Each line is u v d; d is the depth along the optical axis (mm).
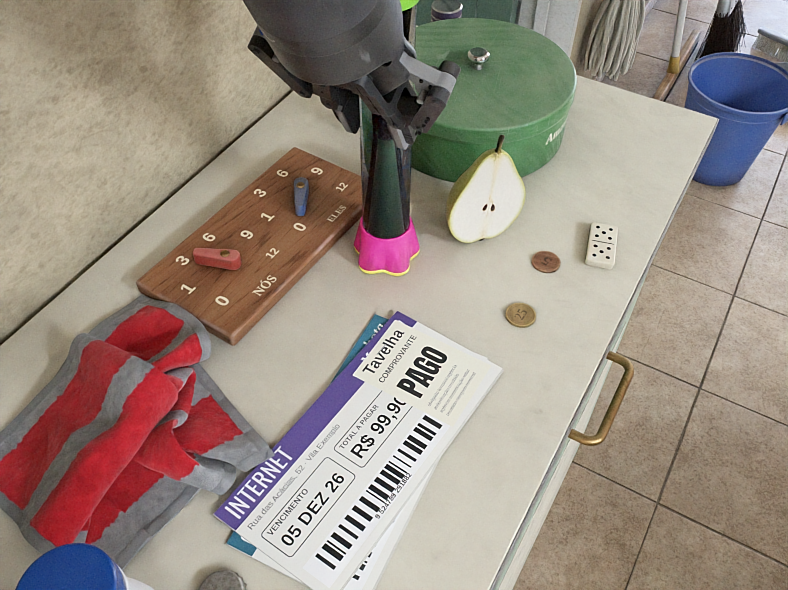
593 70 1926
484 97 684
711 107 1829
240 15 693
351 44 375
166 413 517
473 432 534
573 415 545
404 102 484
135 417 492
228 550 477
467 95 686
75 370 544
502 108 674
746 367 1621
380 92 452
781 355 1643
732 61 1961
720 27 2268
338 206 666
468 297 616
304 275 631
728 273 1800
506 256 647
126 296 614
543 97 686
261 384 559
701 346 1656
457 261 643
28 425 528
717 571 1332
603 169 724
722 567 1337
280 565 468
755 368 1619
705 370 1617
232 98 731
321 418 535
